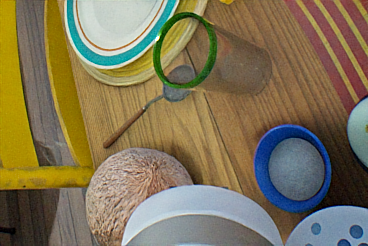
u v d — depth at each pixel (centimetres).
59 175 73.4
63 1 86.3
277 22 53.6
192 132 58.3
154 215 22.6
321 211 37.0
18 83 83.5
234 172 52.9
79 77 77.3
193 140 57.9
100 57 70.8
